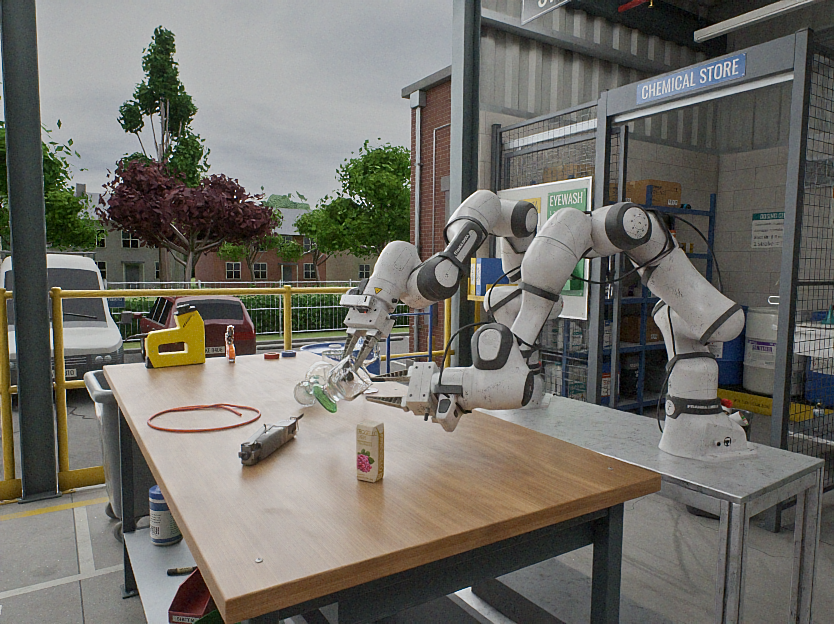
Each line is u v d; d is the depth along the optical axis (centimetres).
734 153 591.2
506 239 174.8
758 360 516.8
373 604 88.7
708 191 597.0
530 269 126.2
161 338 214.9
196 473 107.8
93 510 294.7
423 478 106.6
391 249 143.2
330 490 100.4
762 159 566.9
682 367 141.2
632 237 125.1
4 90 286.1
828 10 529.1
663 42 567.8
